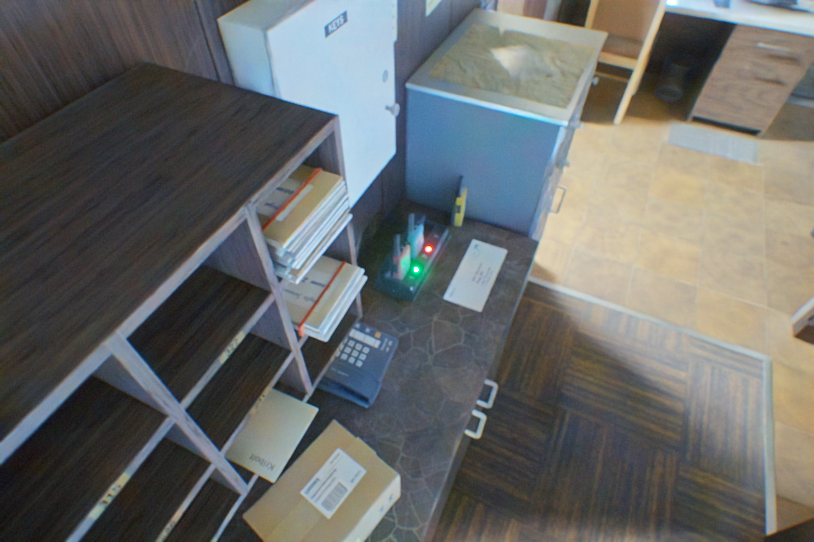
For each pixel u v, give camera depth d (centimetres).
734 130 338.5
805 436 195.7
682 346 223.3
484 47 140.3
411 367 115.1
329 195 50.5
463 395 110.4
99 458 37.7
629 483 183.6
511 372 214.3
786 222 277.7
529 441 194.0
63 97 49.3
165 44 58.1
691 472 186.3
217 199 40.2
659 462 188.7
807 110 355.7
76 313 32.6
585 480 184.2
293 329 55.5
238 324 46.0
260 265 45.5
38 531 34.3
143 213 39.1
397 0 108.4
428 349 118.3
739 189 296.8
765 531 172.9
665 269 254.1
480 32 146.9
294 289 61.2
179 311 47.0
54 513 35.1
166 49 58.5
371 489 84.8
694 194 293.6
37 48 45.7
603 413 201.9
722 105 325.1
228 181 41.8
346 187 55.8
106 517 45.5
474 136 130.1
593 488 182.3
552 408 203.3
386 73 95.7
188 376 42.4
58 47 47.3
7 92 44.6
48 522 34.7
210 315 46.7
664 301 240.3
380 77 94.4
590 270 253.5
